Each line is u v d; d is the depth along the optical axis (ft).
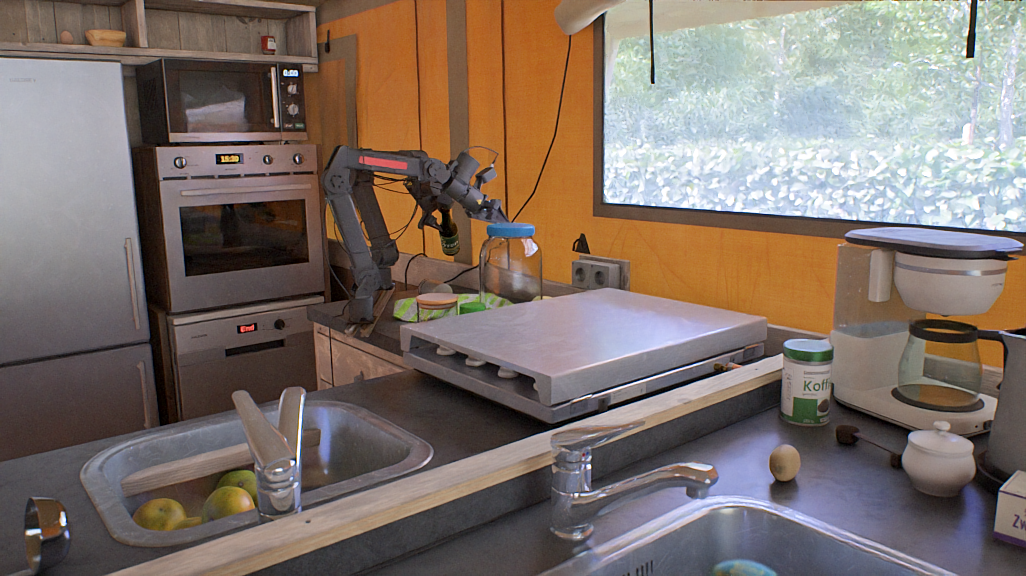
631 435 3.608
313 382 10.124
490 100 7.992
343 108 10.396
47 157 7.826
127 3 9.521
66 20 9.501
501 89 7.817
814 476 3.469
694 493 2.504
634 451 3.639
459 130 8.470
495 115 7.963
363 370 6.685
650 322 5.026
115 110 8.172
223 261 9.466
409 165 6.279
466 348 4.477
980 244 3.681
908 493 3.277
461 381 4.572
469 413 4.376
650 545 2.922
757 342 5.162
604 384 4.165
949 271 3.727
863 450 3.746
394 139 9.626
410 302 6.851
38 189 7.814
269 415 4.422
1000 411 3.274
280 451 2.807
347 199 6.141
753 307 5.782
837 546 2.893
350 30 10.136
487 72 7.967
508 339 4.652
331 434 4.518
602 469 3.509
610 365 4.174
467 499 3.018
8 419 7.915
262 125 9.289
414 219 9.481
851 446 3.798
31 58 7.622
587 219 7.080
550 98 7.268
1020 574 2.638
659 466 3.614
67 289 8.112
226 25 10.734
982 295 3.727
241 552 2.462
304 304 9.894
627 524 3.069
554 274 7.551
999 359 4.478
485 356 4.335
